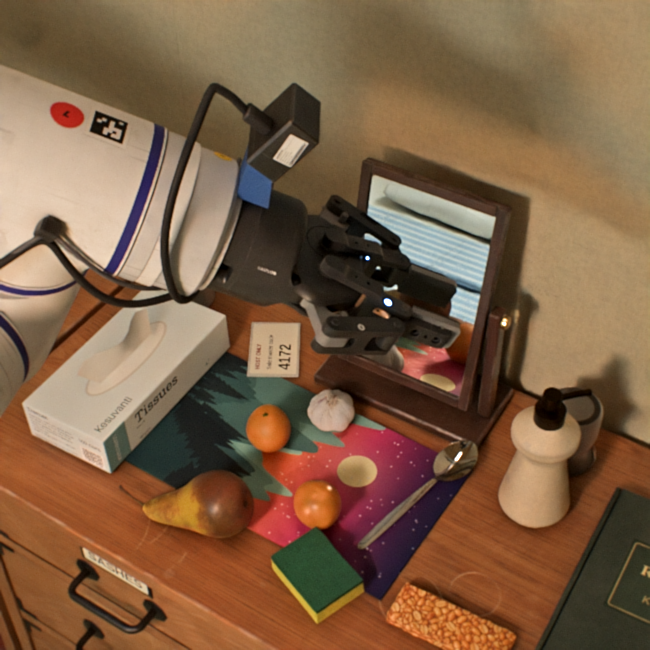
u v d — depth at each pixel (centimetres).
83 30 143.0
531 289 127.4
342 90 125.1
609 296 121.8
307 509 119.0
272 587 117.8
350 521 123.1
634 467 128.0
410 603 114.6
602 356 127.6
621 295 120.8
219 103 137.3
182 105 141.2
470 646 111.2
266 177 70.9
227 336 139.6
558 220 119.4
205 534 119.3
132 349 133.3
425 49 115.6
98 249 71.3
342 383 135.4
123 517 124.1
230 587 117.8
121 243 71.0
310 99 70.9
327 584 115.0
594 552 118.4
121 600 130.4
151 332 135.8
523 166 117.7
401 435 131.3
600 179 113.4
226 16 128.1
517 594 116.9
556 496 119.2
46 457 130.0
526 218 121.6
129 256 71.8
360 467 128.1
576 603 114.2
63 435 128.0
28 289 75.1
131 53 140.6
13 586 148.3
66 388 130.0
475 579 118.2
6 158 67.8
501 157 118.6
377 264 80.4
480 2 108.7
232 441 130.9
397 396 133.9
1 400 74.5
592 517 123.4
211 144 142.6
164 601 123.7
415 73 118.2
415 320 78.4
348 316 74.9
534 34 107.6
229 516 117.5
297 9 121.7
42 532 131.3
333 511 119.4
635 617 113.0
